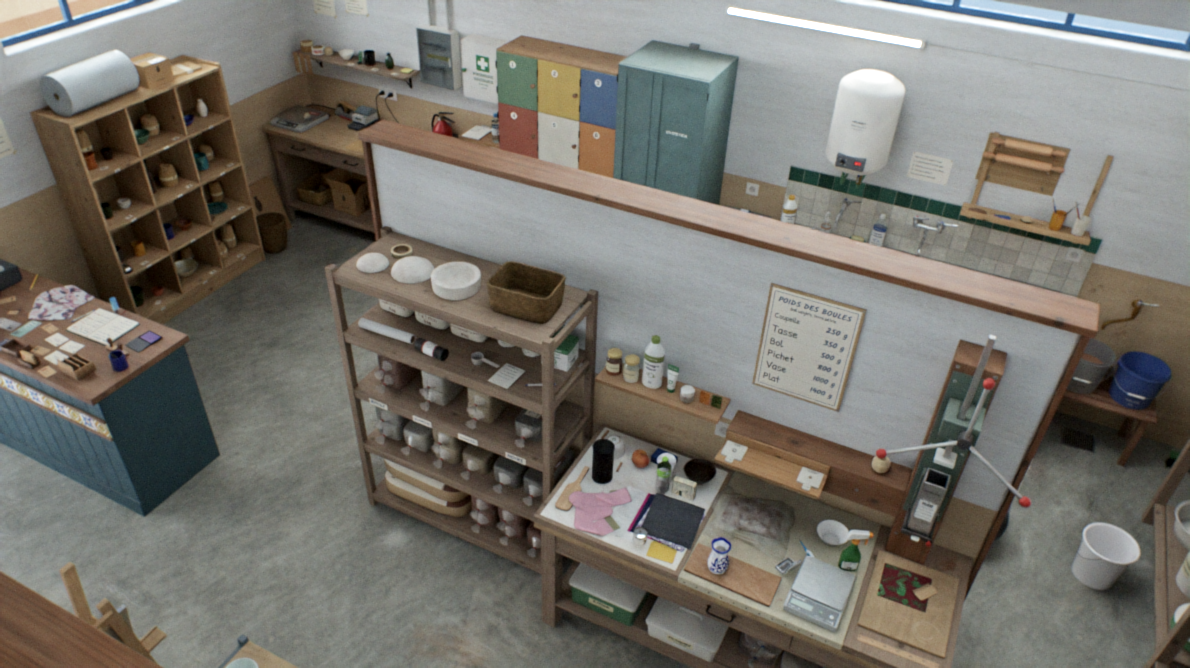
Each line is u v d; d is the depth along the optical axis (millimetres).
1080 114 4790
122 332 4696
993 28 4758
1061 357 3098
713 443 4112
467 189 3952
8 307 4868
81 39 5443
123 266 5871
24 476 5073
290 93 7175
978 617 4502
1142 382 5102
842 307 3384
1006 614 4522
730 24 5411
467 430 4221
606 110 5734
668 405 3875
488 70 6229
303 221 7507
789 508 3964
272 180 7292
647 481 4071
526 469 4437
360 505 4980
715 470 4047
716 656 4052
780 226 3453
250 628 4320
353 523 4873
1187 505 4786
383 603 4462
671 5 5517
